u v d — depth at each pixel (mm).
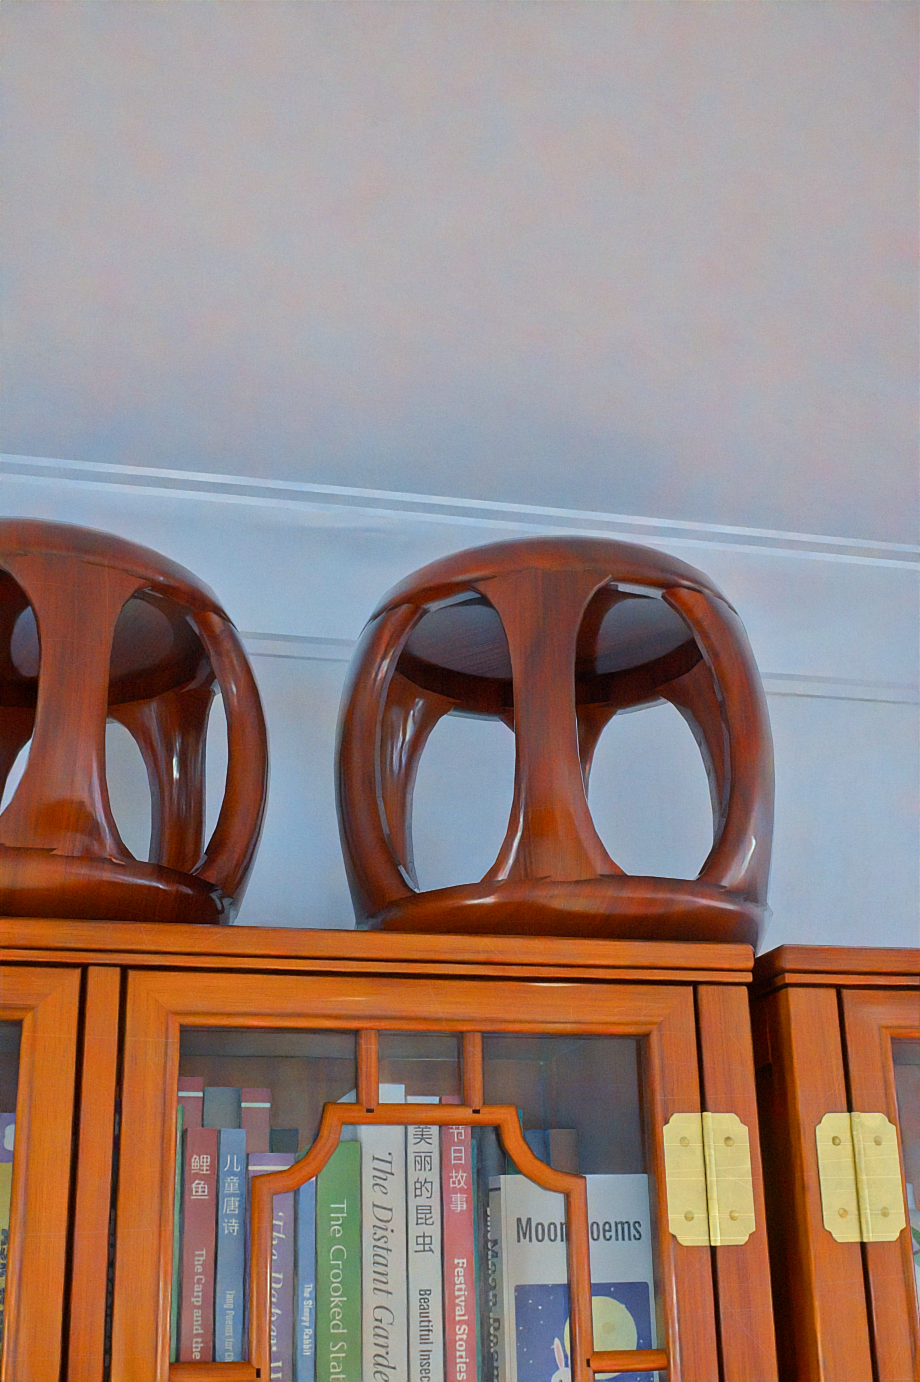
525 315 1248
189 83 1002
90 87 1002
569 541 1246
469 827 1542
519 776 1146
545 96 1021
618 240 1163
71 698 1057
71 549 1123
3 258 1163
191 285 1201
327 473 1475
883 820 1658
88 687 1065
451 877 1519
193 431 1399
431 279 1202
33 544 1114
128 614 1264
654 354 1303
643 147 1069
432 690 1462
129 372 1309
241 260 1174
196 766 1362
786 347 1297
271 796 1504
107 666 1081
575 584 1210
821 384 1350
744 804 1197
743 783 1204
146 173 1081
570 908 1136
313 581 1553
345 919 1479
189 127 1040
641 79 1008
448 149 1067
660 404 1376
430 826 1532
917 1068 1533
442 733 1569
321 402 1360
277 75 998
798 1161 1092
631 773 1605
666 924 1151
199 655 1334
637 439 1430
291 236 1150
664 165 1086
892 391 1363
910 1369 1052
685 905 1155
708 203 1125
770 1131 1164
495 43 977
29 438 1403
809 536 1611
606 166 1086
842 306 1245
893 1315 1063
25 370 1302
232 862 1157
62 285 1196
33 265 1172
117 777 1473
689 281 1211
